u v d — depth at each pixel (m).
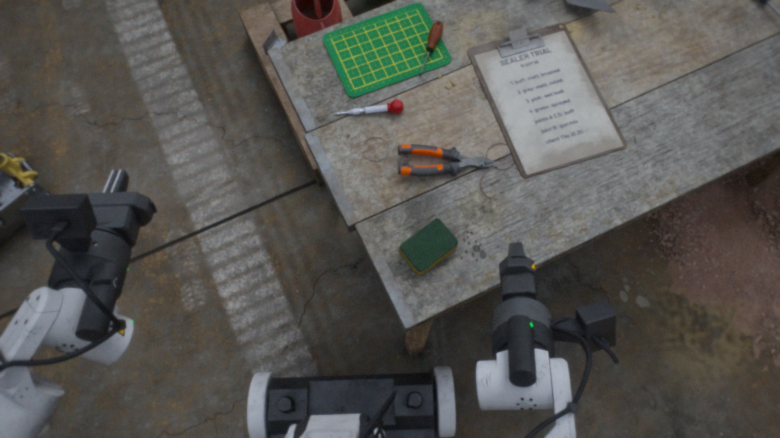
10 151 2.059
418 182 1.108
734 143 1.134
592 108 1.159
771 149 1.129
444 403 1.555
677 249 1.910
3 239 1.902
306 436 1.027
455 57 1.210
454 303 1.024
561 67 1.195
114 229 0.780
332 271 1.893
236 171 2.025
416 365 1.785
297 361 1.791
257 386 1.587
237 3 2.287
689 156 1.124
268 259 1.910
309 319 1.838
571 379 1.767
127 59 2.195
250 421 1.549
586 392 1.753
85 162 2.041
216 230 1.947
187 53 2.204
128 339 0.732
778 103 1.165
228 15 2.266
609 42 1.221
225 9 2.277
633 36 1.226
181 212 1.971
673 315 1.835
